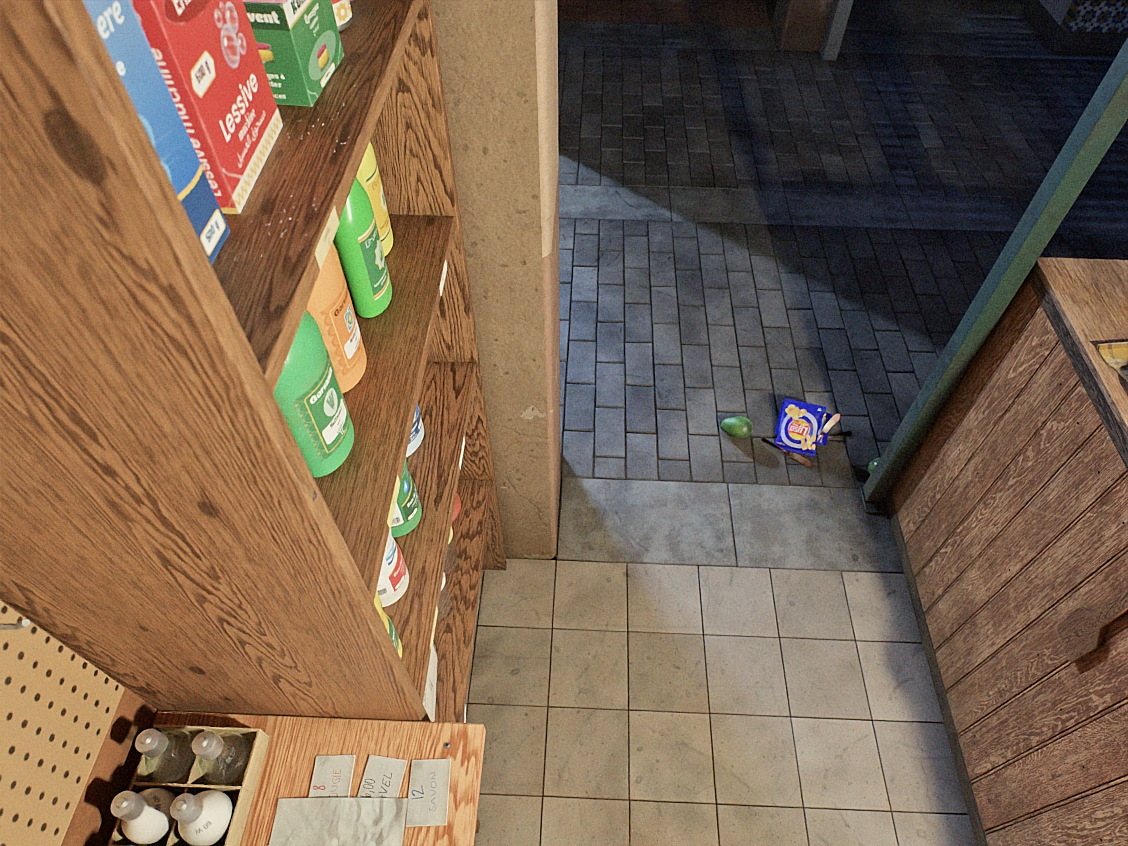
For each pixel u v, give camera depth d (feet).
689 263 9.409
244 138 1.913
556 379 5.398
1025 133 11.425
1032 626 4.817
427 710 4.147
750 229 9.857
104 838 2.881
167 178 1.150
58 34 0.916
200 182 1.700
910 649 6.284
